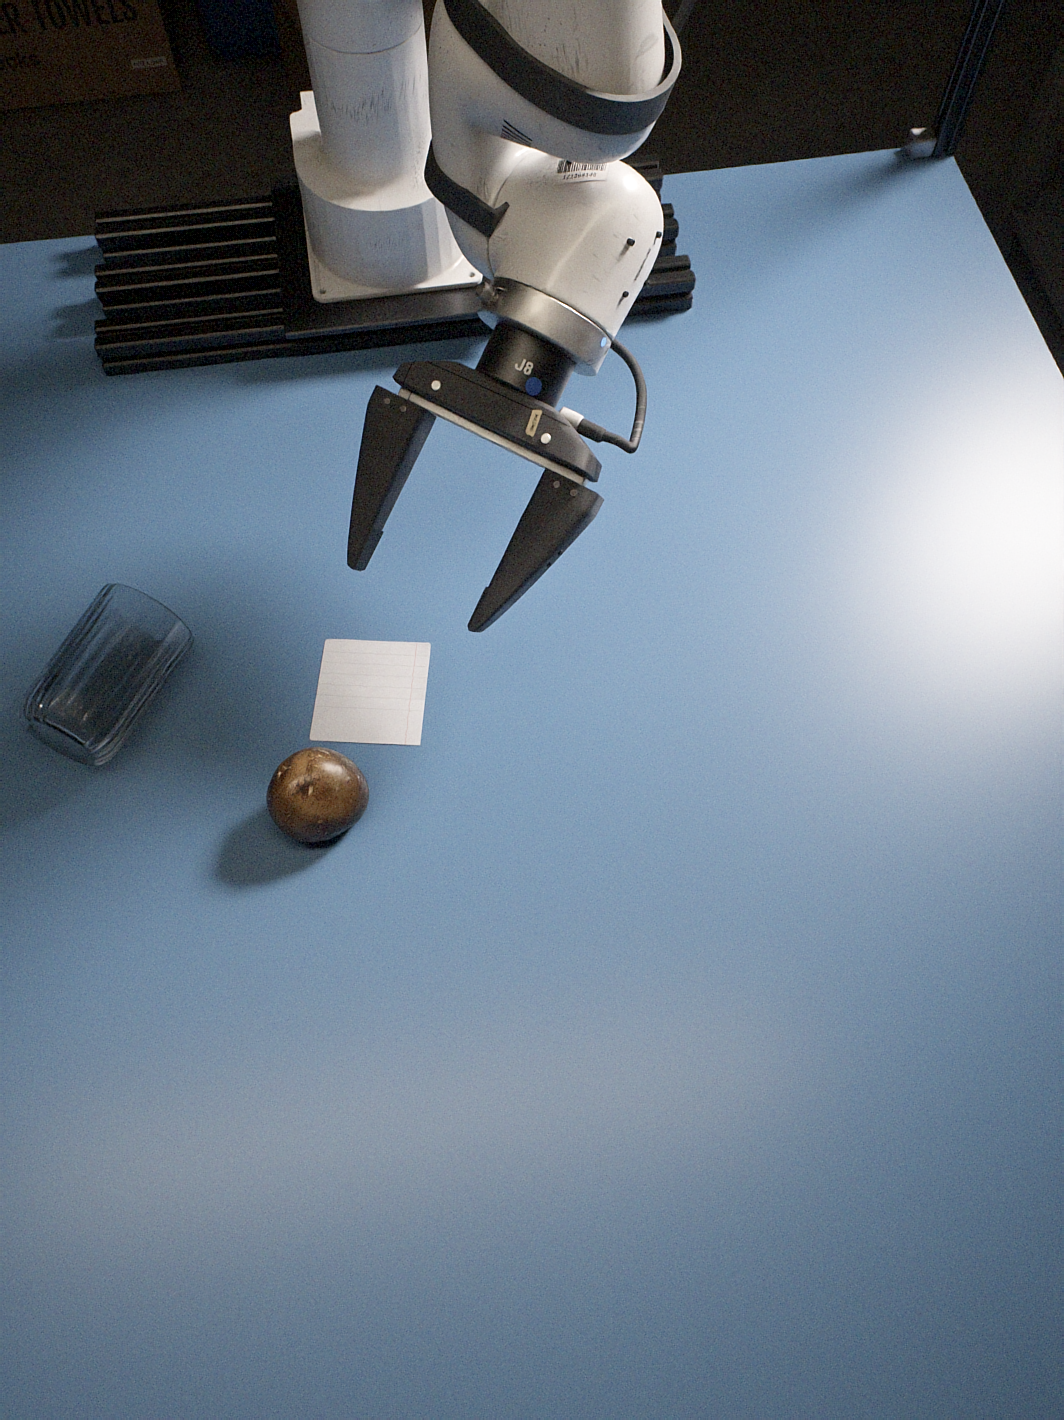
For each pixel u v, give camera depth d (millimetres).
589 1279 609
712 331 929
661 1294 606
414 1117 646
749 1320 601
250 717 764
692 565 823
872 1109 650
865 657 788
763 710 768
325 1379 588
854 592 812
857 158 1027
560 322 642
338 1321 600
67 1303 604
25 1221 622
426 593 810
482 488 854
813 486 856
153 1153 637
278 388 899
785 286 953
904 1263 614
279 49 2270
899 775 746
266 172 2128
